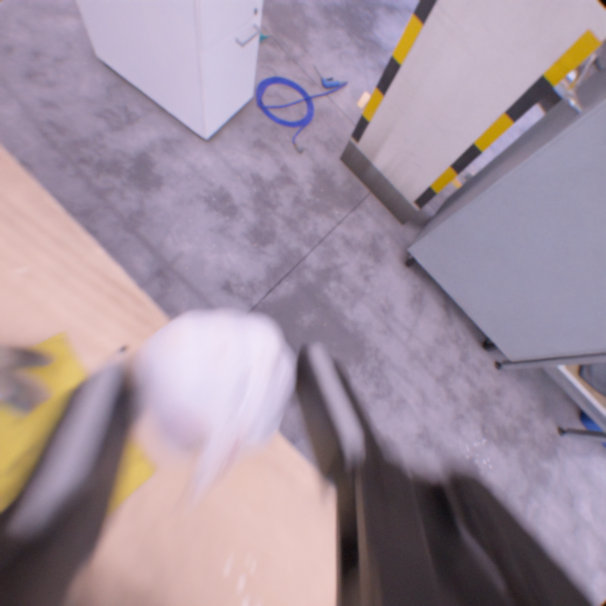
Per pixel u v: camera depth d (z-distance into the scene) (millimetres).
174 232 1136
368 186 1504
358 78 1753
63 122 1124
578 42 749
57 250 280
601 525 1371
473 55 904
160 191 1166
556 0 730
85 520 52
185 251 1128
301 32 1709
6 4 1188
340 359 1200
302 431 1073
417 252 1286
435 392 1296
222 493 265
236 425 74
